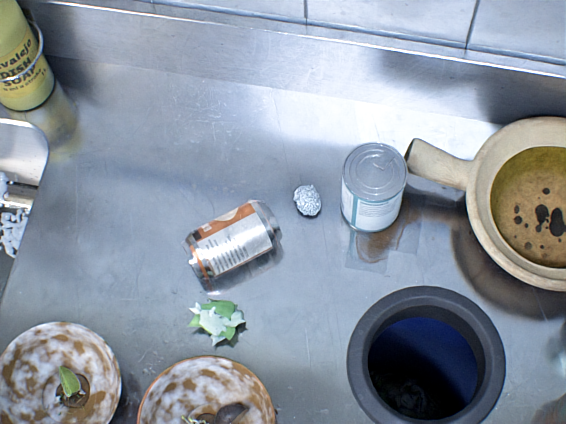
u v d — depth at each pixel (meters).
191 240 1.079
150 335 1.099
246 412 1.035
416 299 1.087
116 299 1.119
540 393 1.048
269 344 1.088
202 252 1.069
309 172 1.174
